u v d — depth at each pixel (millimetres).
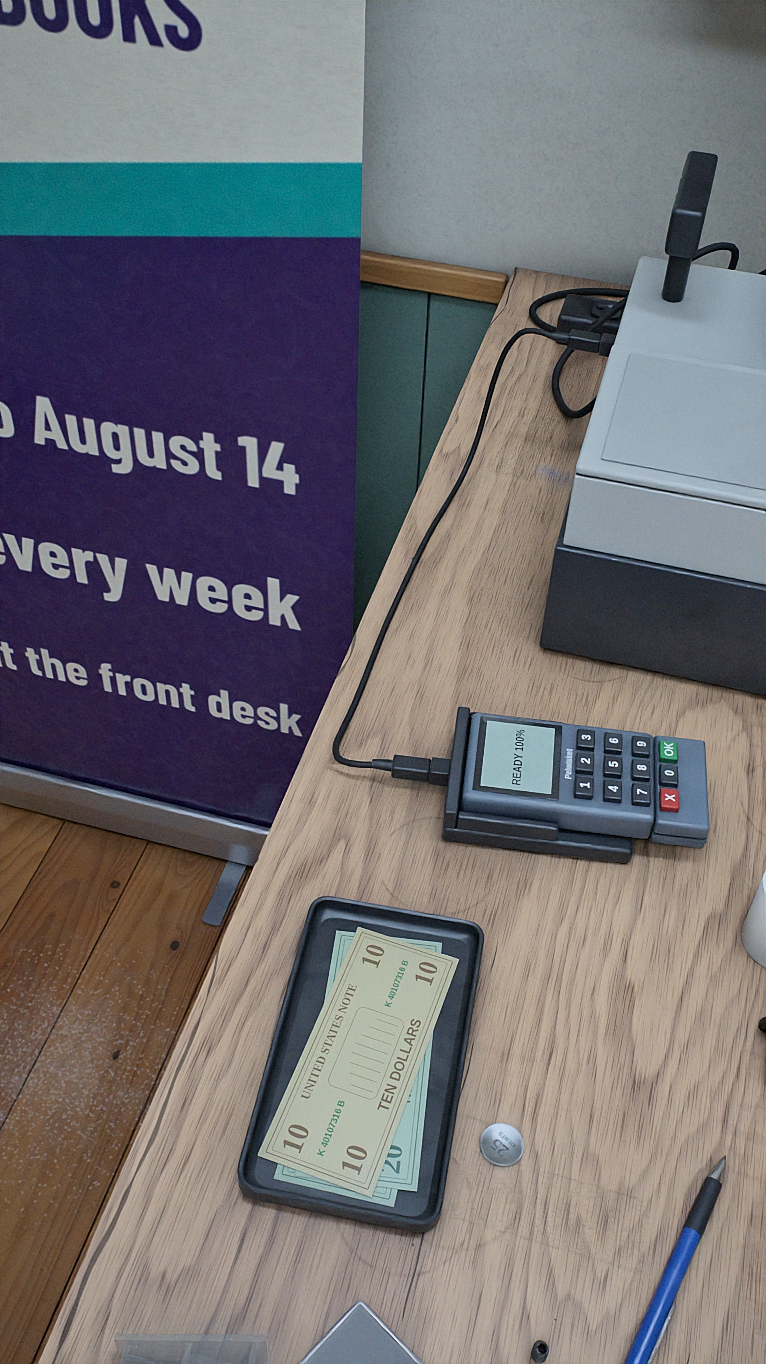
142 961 1837
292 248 1250
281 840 852
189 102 1178
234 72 1147
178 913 1896
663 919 817
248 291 1296
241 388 1380
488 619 1009
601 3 1203
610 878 839
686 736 928
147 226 1277
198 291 1313
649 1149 711
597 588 924
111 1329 638
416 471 1627
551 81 1264
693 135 1262
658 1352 638
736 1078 742
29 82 1207
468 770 847
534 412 1212
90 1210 1588
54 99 1212
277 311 1303
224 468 1463
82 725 1866
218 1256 664
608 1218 684
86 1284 652
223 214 1246
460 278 1417
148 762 1883
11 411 1492
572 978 785
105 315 1364
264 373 1359
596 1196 692
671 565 897
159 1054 1737
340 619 1576
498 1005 771
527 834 835
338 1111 715
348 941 793
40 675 1813
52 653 1773
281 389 1367
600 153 1299
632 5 1197
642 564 900
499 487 1129
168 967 1832
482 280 1412
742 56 1201
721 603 903
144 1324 640
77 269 1334
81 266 1331
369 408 1580
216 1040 749
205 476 1479
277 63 1131
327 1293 653
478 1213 683
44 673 1808
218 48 1136
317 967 781
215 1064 739
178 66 1158
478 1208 685
